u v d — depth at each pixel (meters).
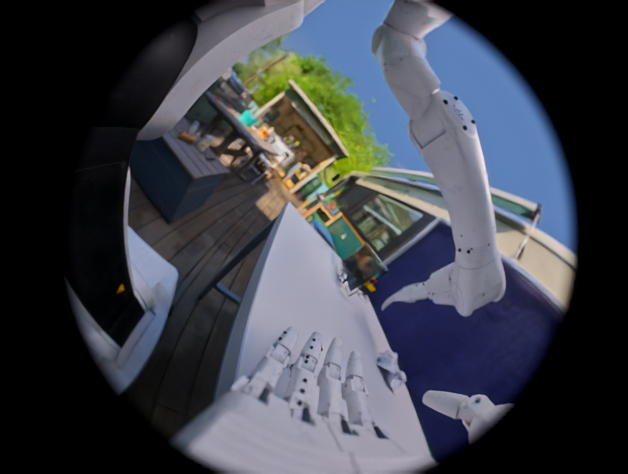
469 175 0.125
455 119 0.106
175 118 0.081
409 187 1.950
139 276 0.164
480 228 0.134
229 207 1.485
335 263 0.527
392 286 0.599
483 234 0.132
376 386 0.176
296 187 4.922
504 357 0.111
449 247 0.513
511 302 0.191
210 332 0.594
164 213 0.649
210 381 0.376
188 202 0.751
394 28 0.084
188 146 0.634
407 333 0.405
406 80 0.126
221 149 1.035
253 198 2.182
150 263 0.276
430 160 0.176
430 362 0.283
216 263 0.932
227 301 0.821
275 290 0.174
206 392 0.316
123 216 0.082
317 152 6.373
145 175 0.515
